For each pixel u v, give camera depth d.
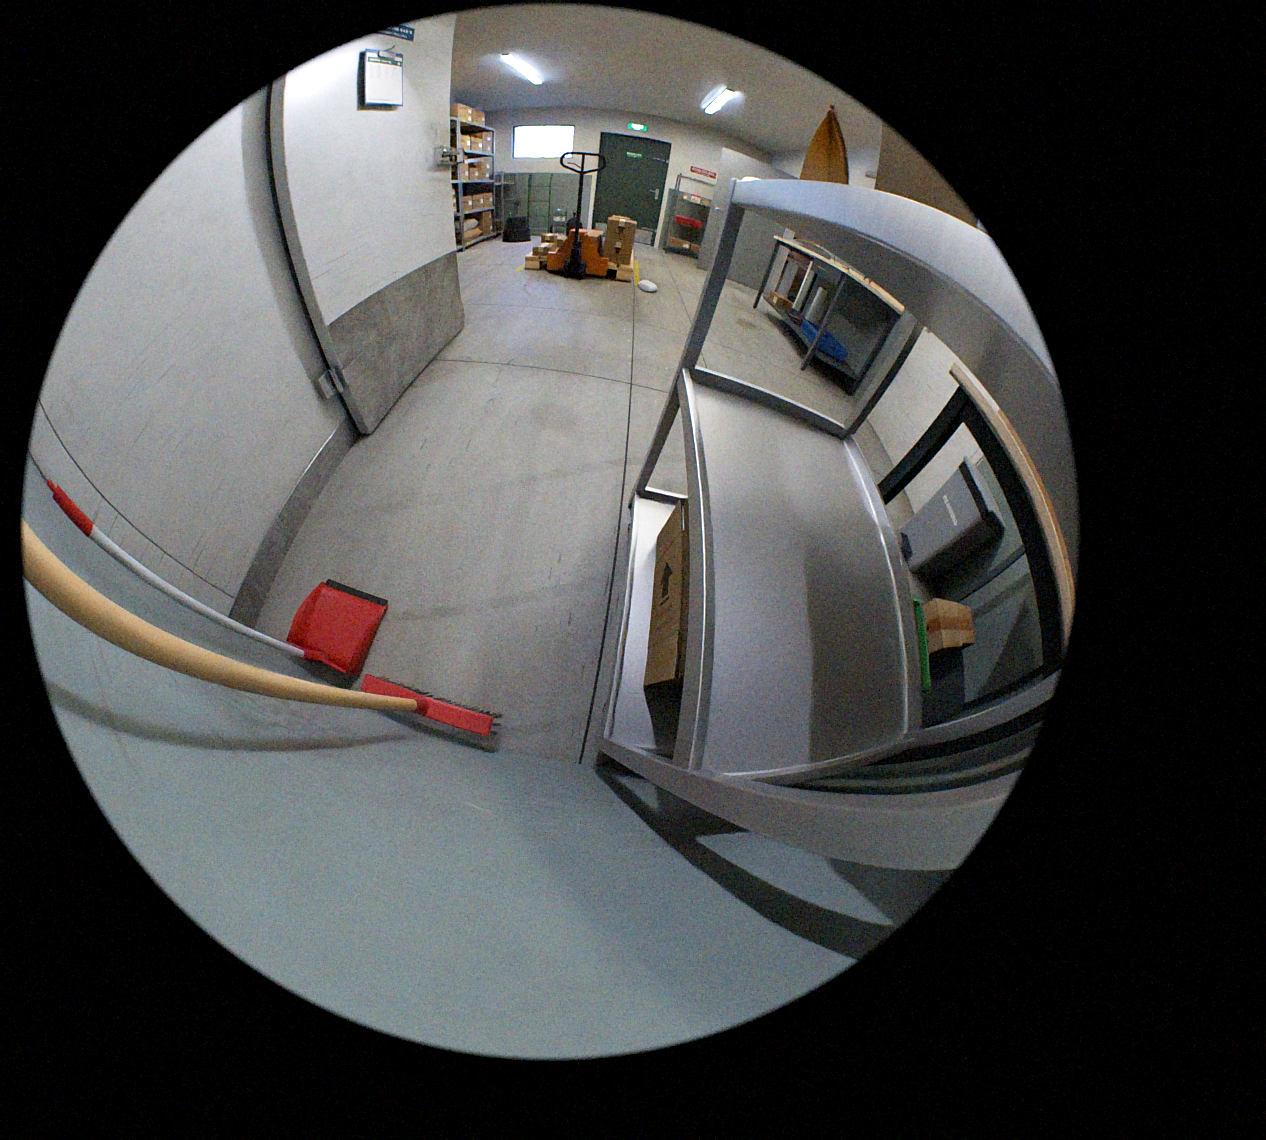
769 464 0.410
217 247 0.234
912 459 0.338
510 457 1.080
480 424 1.164
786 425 0.470
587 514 0.973
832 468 0.425
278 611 0.750
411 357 1.219
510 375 1.344
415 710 0.496
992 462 0.134
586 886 0.117
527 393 1.274
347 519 0.929
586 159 2.650
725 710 0.243
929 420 0.921
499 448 1.101
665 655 0.503
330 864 0.071
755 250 2.604
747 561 0.325
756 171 1.579
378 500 0.971
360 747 0.295
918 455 0.320
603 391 1.306
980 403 0.133
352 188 0.458
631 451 1.122
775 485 0.388
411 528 0.923
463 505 0.972
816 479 0.405
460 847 0.146
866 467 0.407
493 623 0.793
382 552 0.877
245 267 0.356
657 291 2.234
